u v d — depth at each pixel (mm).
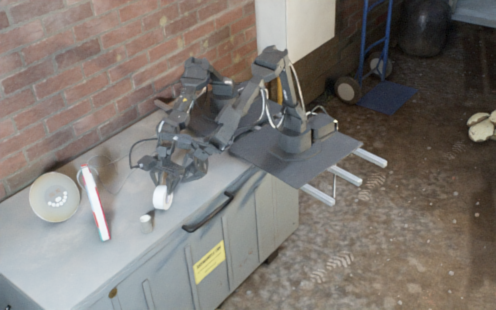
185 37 2591
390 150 3244
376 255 2561
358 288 2407
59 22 2040
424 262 2509
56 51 2068
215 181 2011
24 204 1963
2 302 1948
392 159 3170
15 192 2127
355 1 3801
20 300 1756
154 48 2458
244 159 2114
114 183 2035
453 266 2480
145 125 2361
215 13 2703
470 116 3500
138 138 2279
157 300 1907
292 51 2972
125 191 1992
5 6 1860
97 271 1676
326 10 3114
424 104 3652
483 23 4683
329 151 2081
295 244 2650
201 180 2021
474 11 4924
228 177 2027
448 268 2472
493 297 2327
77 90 2202
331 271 2496
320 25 3116
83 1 2093
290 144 2050
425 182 2981
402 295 2362
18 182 2126
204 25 2669
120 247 1756
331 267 2516
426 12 3976
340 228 2724
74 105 2216
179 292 1999
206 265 2083
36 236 1821
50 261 1722
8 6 1868
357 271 2488
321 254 2586
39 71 2040
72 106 2210
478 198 2850
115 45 2283
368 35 4134
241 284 2463
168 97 2634
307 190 1925
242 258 2288
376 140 3337
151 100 2549
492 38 4437
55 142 2203
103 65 2265
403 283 2416
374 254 2567
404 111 3594
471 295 2342
